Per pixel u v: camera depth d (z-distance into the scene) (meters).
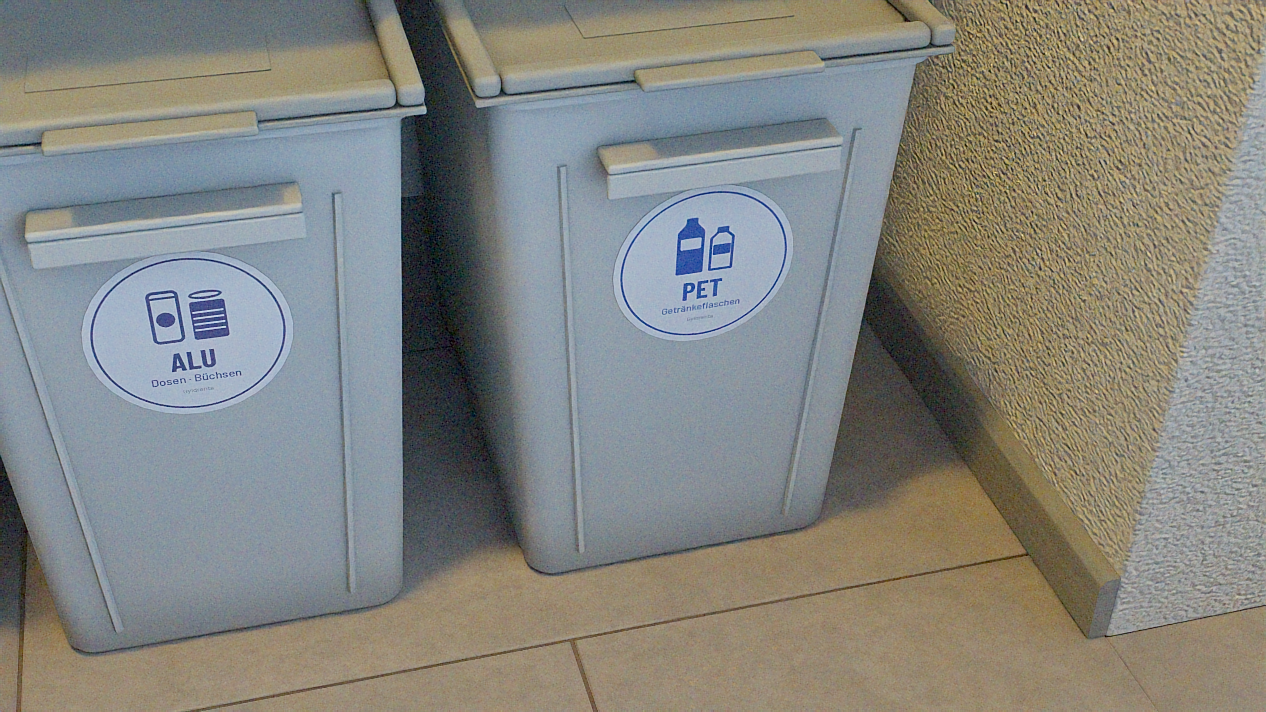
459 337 1.084
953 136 1.030
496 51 0.781
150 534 0.859
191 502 0.852
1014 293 0.979
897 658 0.914
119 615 0.889
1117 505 0.897
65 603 0.876
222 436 0.831
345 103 0.722
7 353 0.767
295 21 0.805
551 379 0.865
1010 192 0.966
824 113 0.808
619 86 0.755
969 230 1.027
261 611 0.915
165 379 0.799
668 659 0.910
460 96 0.848
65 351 0.775
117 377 0.791
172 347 0.788
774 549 0.985
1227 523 0.901
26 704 0.876
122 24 0.798
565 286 0.827
